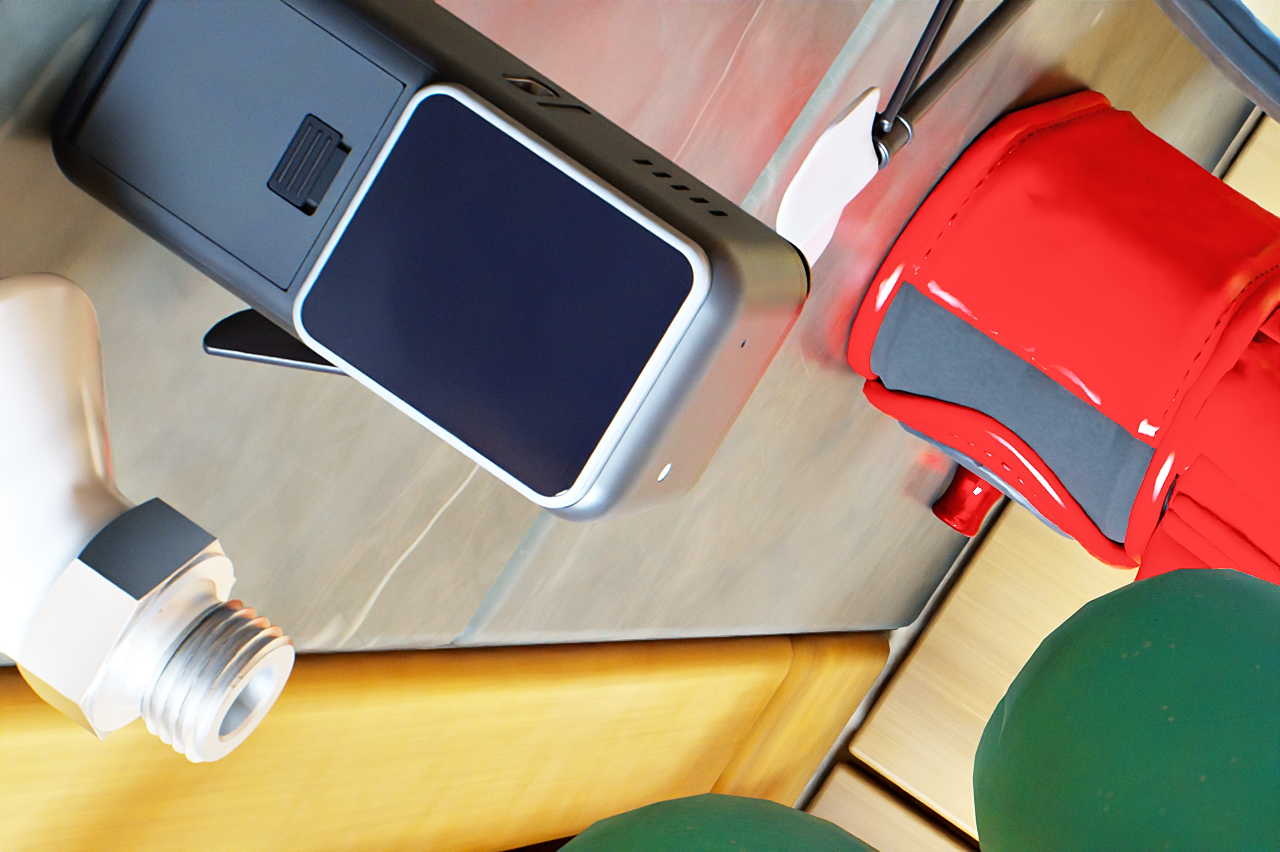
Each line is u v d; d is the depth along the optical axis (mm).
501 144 306
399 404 311
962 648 855
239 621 302
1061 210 620
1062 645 173
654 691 662
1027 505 634
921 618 869
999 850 174
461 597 515
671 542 604
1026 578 854
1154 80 729
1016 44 610
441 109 307
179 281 362
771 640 746
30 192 322
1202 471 610
